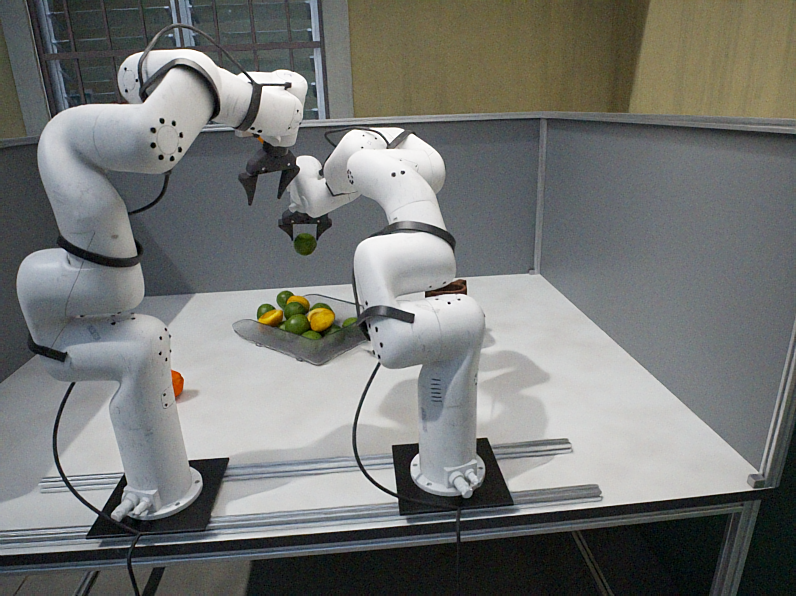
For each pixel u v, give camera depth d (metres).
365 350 1.437
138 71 0.696
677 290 1.126
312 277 1.958
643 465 0.942
